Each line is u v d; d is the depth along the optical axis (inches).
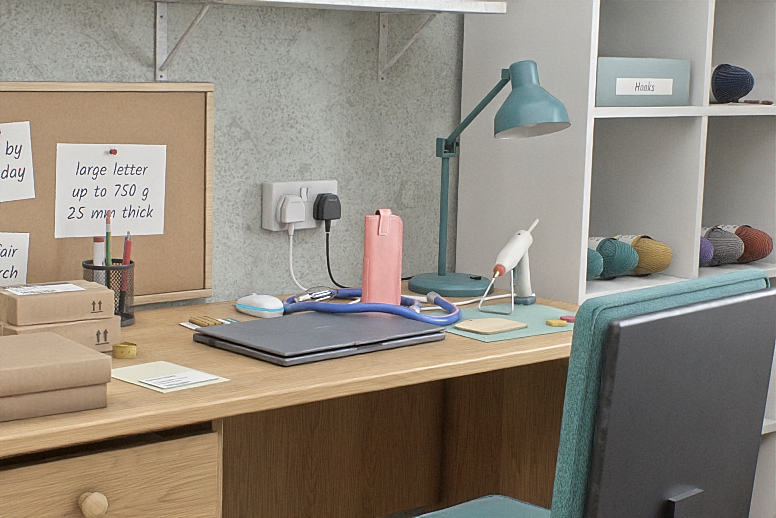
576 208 100.19
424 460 107.72
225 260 97.46
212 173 94.92
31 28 85.93
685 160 108.89
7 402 64.49
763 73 118.36
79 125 88.23
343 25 101.38
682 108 105.67
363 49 102.86
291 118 99.49
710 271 113.83
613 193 114.69
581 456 66.54
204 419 69.06
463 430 106.78
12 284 86.65
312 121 100.73
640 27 111.26
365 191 104.78
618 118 113.68
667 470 70.54
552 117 92.58
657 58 108.92
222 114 95.70
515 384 102.12
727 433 74.33
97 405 67.29
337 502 102.57
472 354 81.70
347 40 101.80
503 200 105.73
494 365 81.79
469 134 108.00
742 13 119.49
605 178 115.21
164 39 91.84
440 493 109.36
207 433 70.85
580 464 66.62
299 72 99.41
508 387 102.70
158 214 92.77
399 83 105.52
